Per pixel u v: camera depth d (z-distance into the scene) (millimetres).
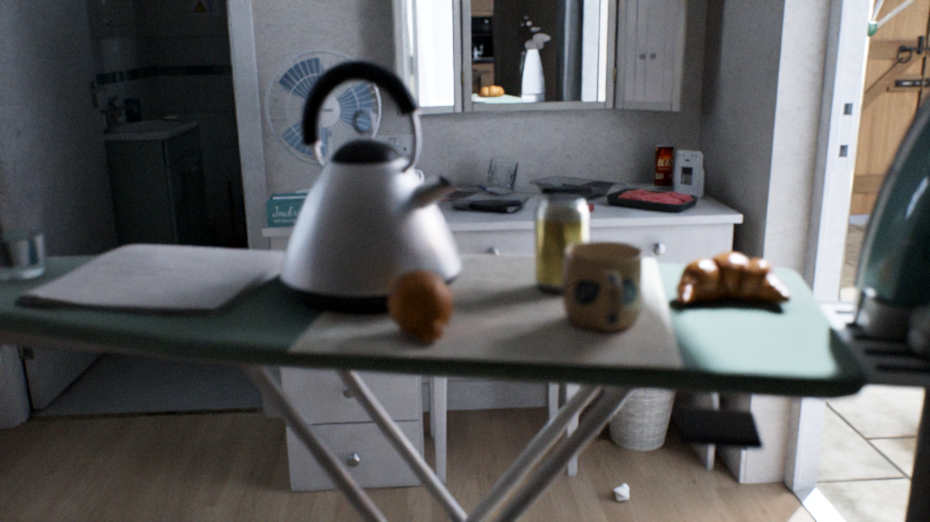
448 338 889
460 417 2703
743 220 2233
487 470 2376
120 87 4001
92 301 1015
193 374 3082
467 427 2634
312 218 975
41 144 2822
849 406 2731
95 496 2278
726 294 987
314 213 975
